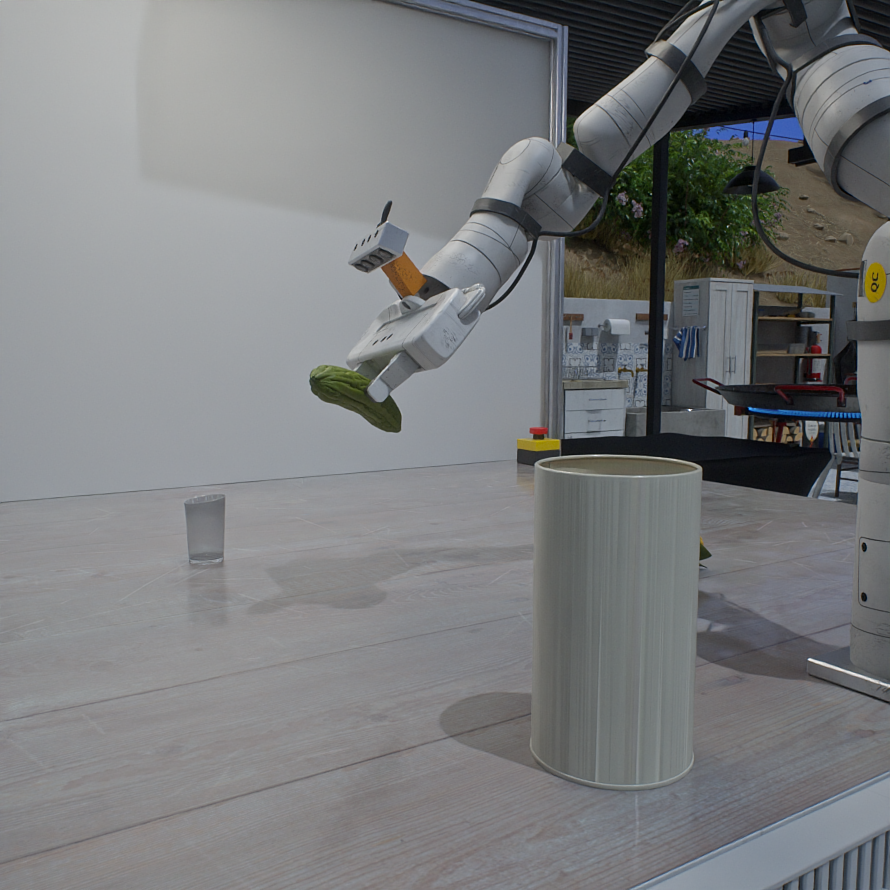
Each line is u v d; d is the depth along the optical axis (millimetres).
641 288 9599
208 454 1607
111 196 1476
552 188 885
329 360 1721
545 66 1939
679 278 9634
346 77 1686
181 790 497
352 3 1679
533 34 1900
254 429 1651
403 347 777
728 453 3325
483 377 1925
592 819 466
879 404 625
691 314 8210
